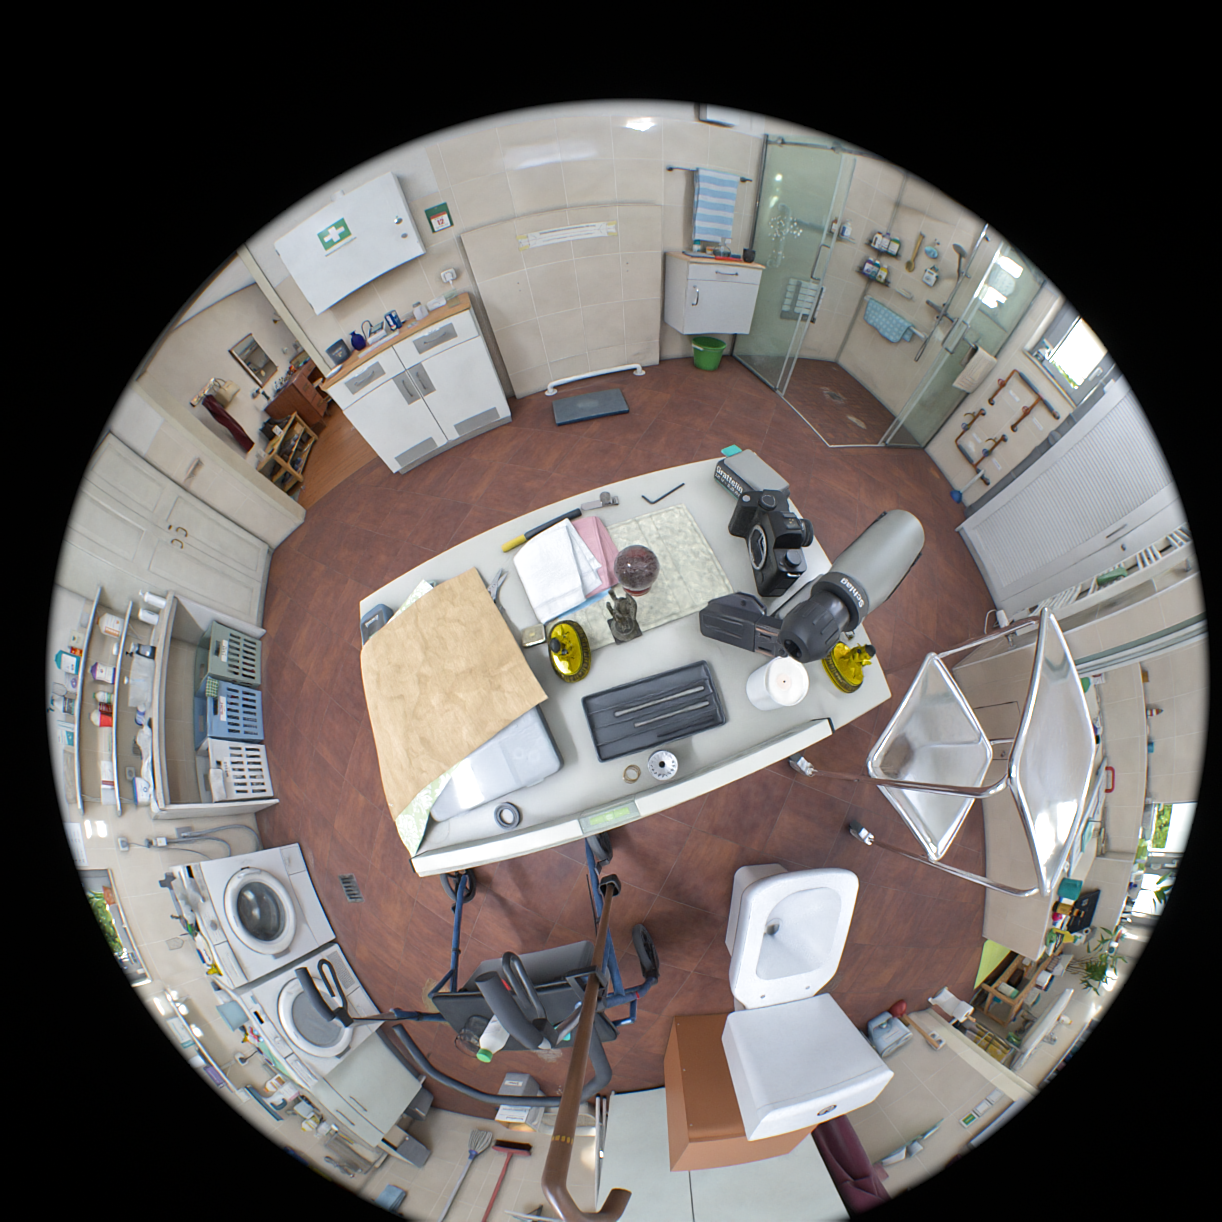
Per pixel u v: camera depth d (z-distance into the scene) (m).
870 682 0.422
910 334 0.832
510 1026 0.241
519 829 0.402
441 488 1.451
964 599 1.238
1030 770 0.264
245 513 1.071
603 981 0.412
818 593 0.237
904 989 0.864
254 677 1.313
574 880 1.105
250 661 1.248
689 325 1.176
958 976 0.803
